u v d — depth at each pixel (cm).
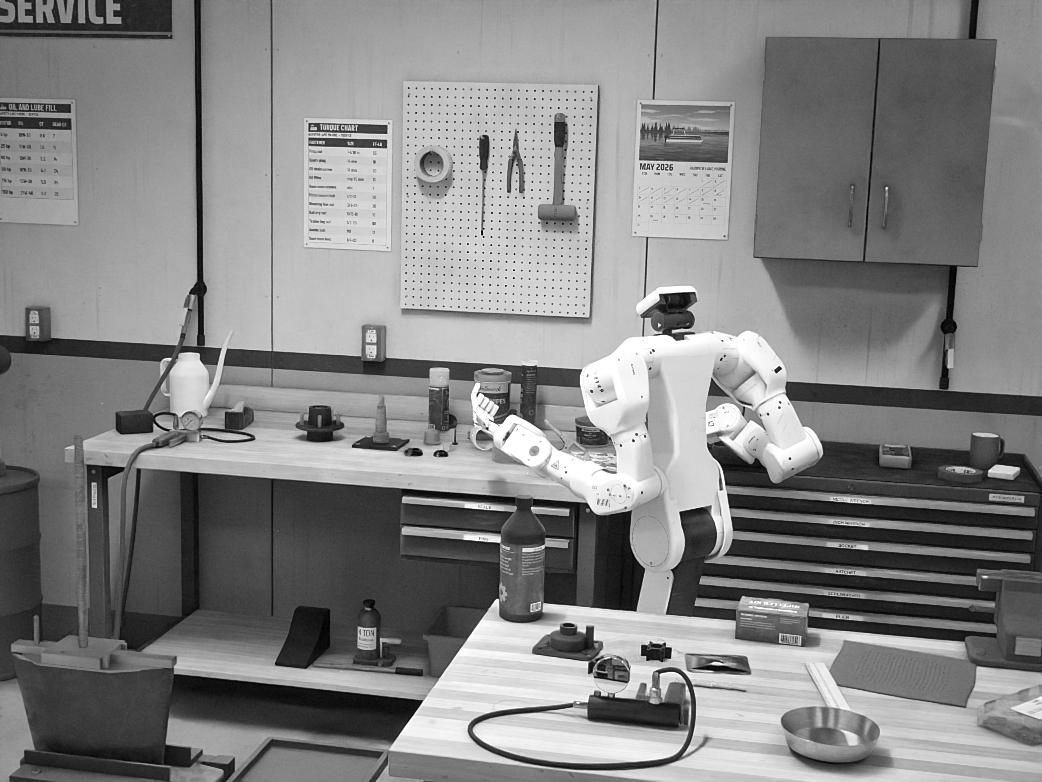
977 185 391.7
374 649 440.2
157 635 467.1
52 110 476.5
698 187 437.4
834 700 236.7
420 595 478.2
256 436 434.9
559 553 388.9
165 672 260.2
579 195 443.0
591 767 208.4
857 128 395.7
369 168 457.6
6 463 502.0
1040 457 430.1
